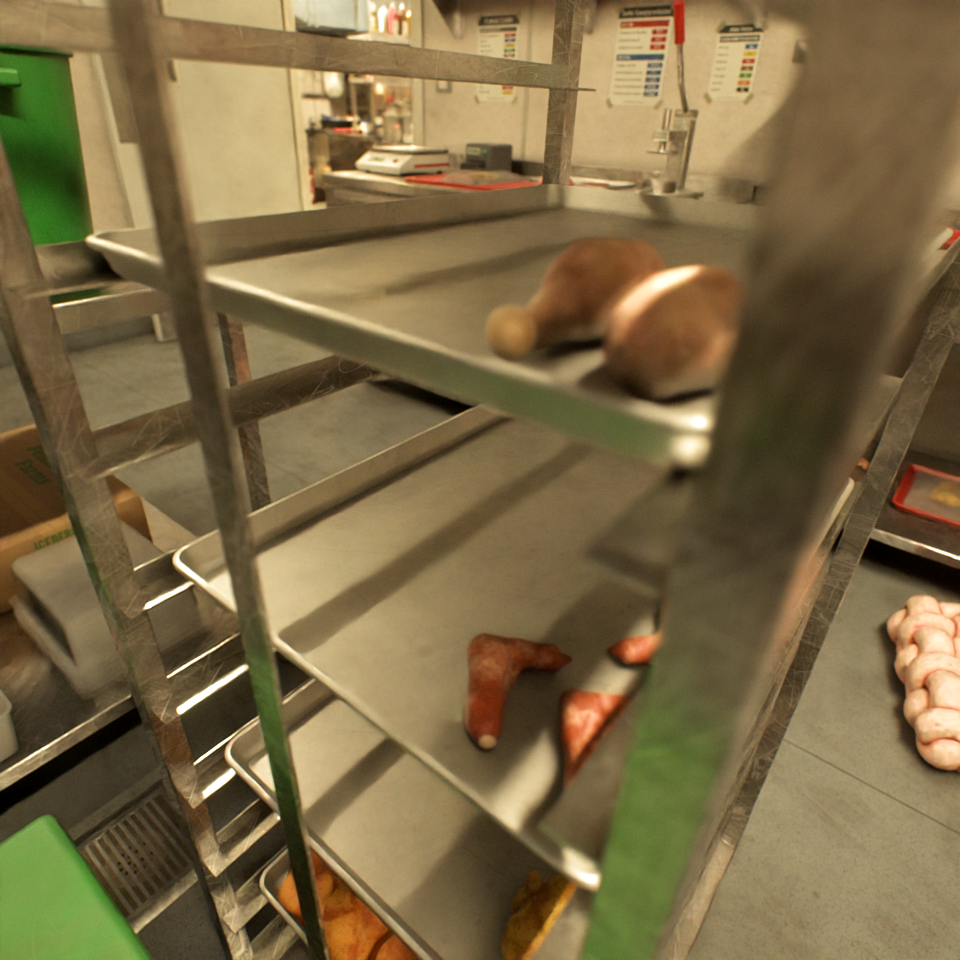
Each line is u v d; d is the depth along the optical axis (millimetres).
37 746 1084
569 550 565
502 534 583
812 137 96
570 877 303
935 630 1425
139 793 1206
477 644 428
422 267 440
